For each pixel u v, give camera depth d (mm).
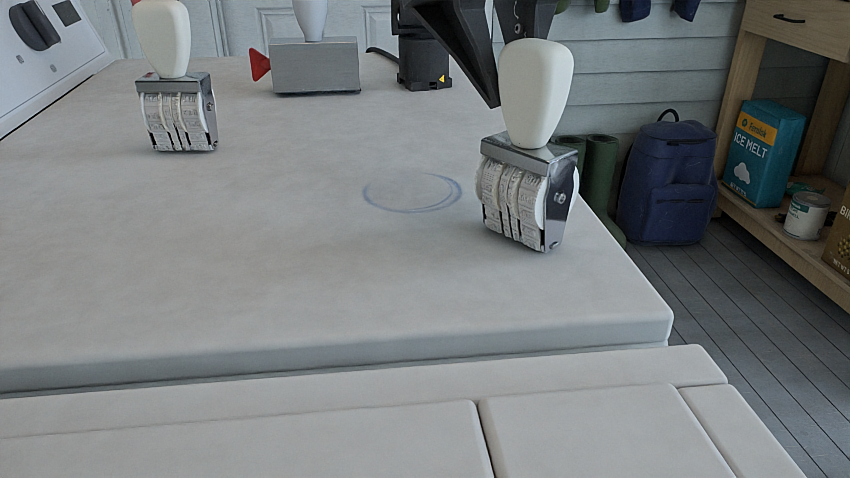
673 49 2182
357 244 405
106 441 247
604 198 2240
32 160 536
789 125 2004
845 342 1762
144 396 281
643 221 2181
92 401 278
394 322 330
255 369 322
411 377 292
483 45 358
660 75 2226
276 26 2104
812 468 1372
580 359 303
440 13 385
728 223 2410
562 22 2089
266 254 394
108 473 234
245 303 346
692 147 2088
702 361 302
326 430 252
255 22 2089
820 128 2313
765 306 1918
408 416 259
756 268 2116
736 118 2252
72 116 645
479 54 359
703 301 1942
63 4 790
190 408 274
